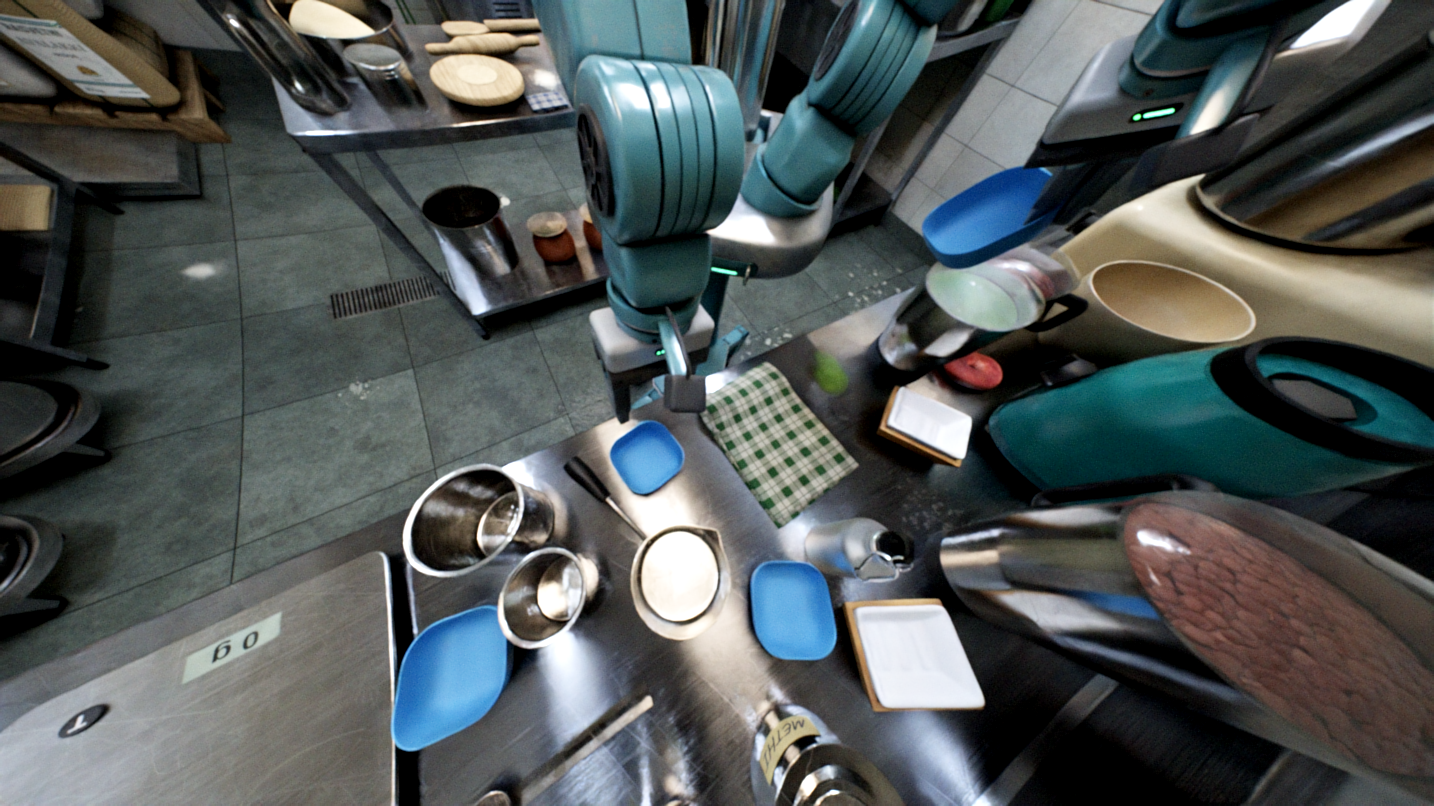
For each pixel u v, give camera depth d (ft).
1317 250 1.802
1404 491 1.753
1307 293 1.767
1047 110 4.877
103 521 3.896
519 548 1.229
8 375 4.123
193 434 4.323
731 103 0.469
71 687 1.221
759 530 1.518
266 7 2.621
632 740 1.180
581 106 0.449
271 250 5.730
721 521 1.525
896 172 6.643
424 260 3.903
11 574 3.369
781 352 2.008
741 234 1.808
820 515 1.569
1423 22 2.179
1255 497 1.285
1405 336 1.683
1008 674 1.353
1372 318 1.707
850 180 5.659
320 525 3.922
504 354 5.137
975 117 5.455
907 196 6.628
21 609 3.421
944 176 6.020
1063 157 0.954
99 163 5.841
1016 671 1.360
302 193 6.399
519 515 1.119
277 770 1.093
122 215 5.774
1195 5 0.706
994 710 1.301
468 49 3.572
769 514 1.550
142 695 1.164
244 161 6.616
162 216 5.841
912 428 1.738
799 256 1.867
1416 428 1.201
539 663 1.254
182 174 5.967
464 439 4.470
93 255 5.396
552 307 5.641
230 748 1.113
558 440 4.547
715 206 0.533
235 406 4.505
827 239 6.988
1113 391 1.406
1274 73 0.764
